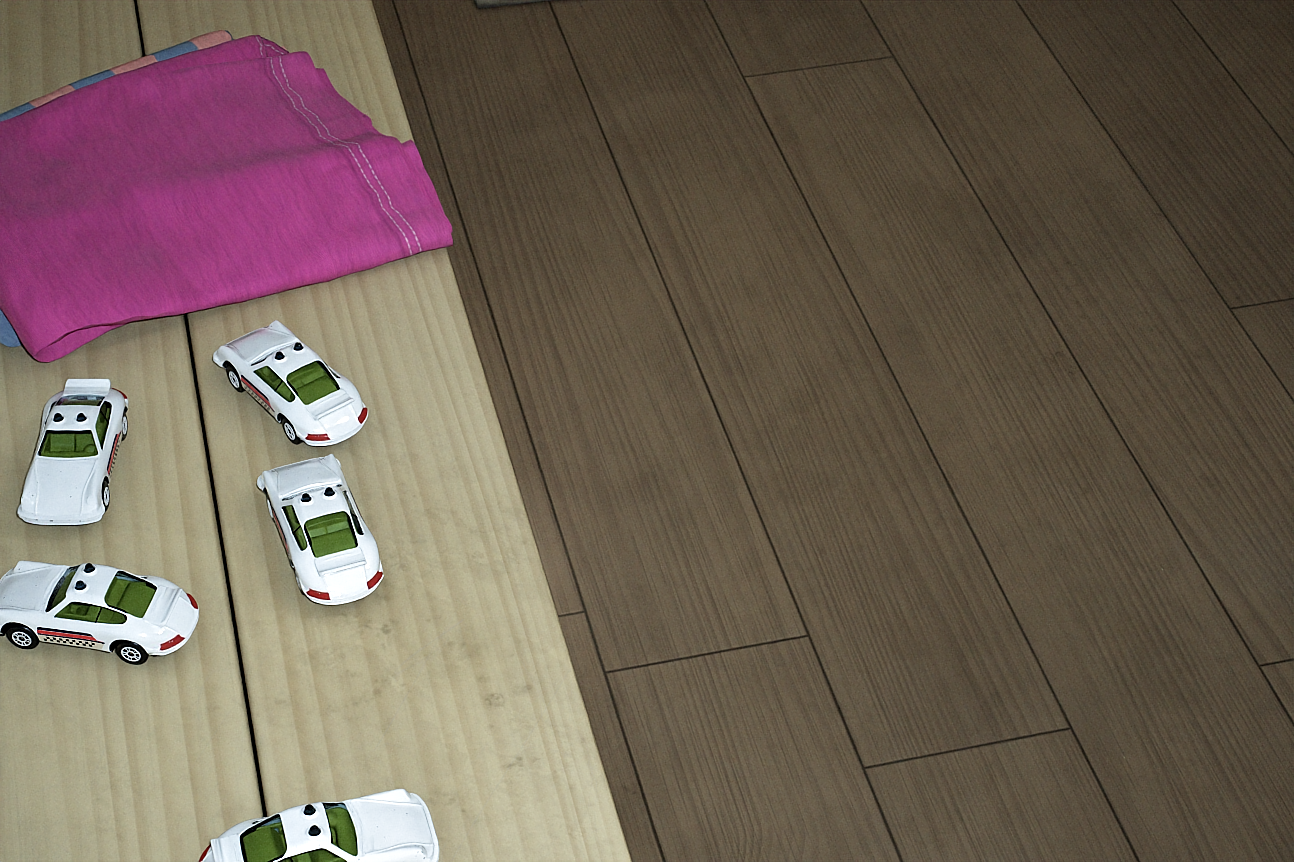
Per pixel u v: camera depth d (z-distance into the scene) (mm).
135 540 819
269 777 739
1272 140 1812
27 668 774
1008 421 1565
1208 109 1843
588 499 1507
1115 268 1690
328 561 788
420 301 920
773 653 1406
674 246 1708
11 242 898
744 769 1339
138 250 914
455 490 839
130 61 1027
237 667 776
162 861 714
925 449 1544
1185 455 1540
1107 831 1306
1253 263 1695
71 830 723
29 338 877
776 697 1380
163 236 919
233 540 819
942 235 1719
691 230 1723
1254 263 1695
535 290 1669
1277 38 1921
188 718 758
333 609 794
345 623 789
